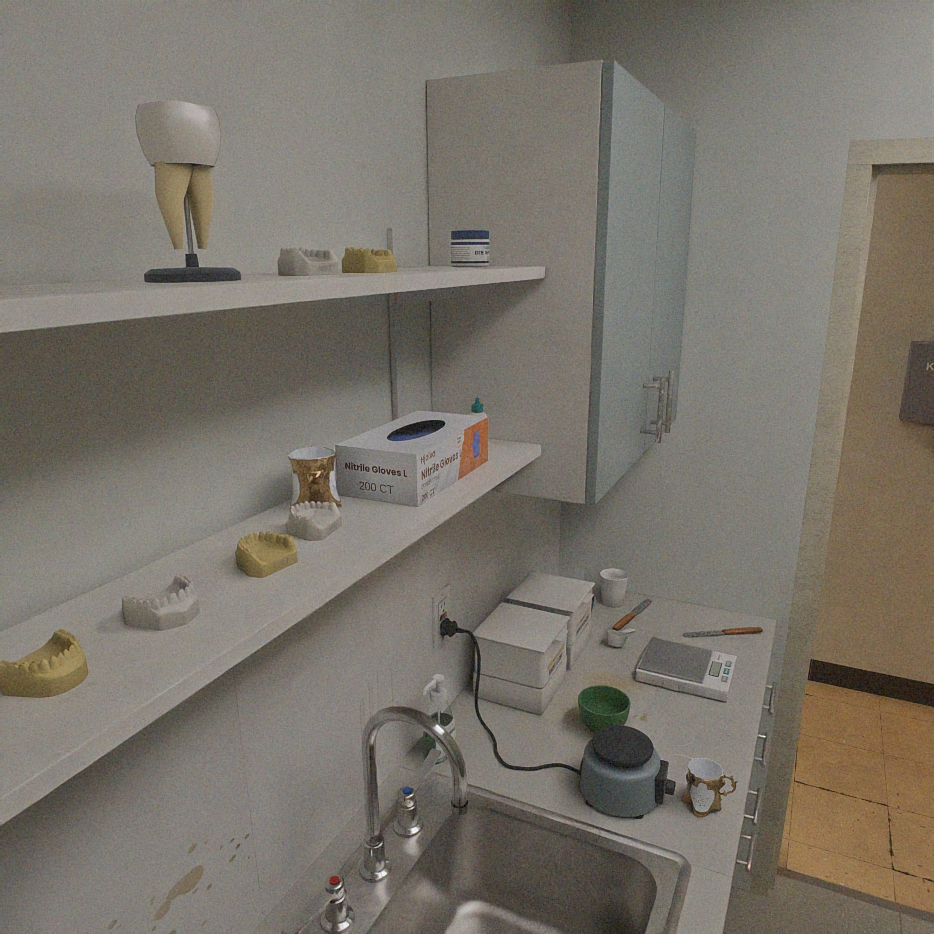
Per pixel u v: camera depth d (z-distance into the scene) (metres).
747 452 1.836
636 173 1.249
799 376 1.738
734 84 1.640
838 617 3.115
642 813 1.235
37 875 0.705
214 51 0.797
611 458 1.323
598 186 1.122
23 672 0.542
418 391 1.302
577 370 1.210
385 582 1.254
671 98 1.705
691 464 1.907
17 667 0.542
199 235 0.657
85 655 0.607
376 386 1.177
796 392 1.750
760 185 1.670
